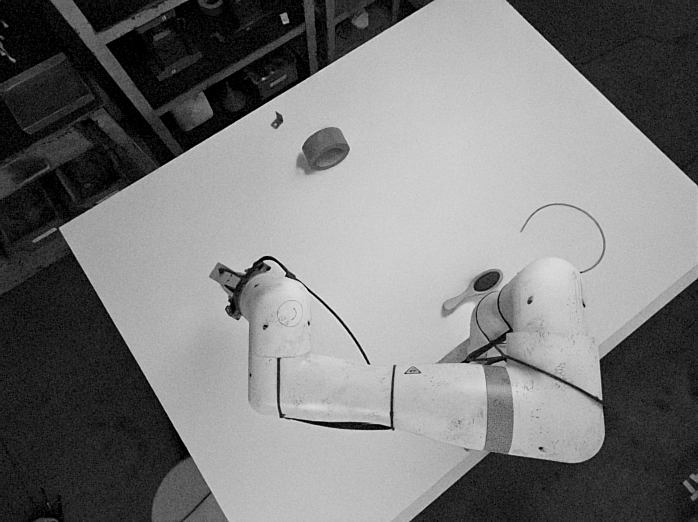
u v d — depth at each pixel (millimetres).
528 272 614
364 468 1112
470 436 557
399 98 1414
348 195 1319
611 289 1244
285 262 1260
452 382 577
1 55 1378
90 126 2033
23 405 1846
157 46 1585
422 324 1213
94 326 1938
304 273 1251
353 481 1104
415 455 1121
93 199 1818
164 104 1682
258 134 1374
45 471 1778
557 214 1306
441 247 1275
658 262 1267
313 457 1118
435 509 1747
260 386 626
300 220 1296
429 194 1321
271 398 622
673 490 1773
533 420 536
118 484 1766
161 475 1775
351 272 1253
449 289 1241
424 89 1423
